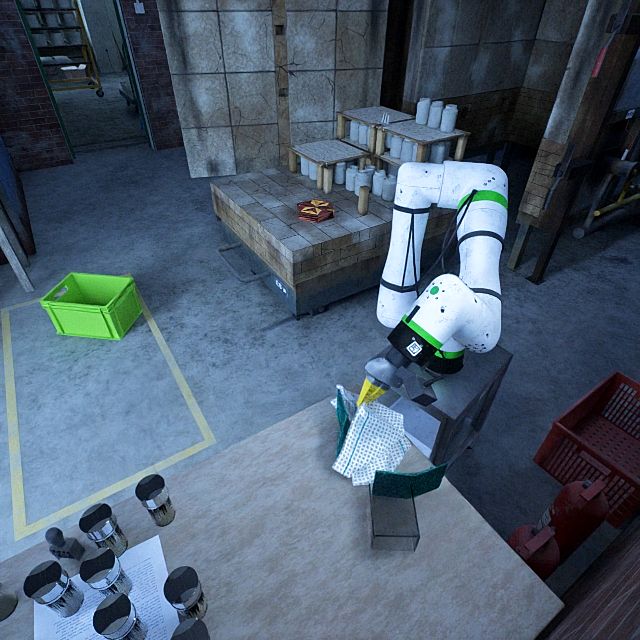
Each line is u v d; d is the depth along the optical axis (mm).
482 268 956
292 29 2651
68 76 8425
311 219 2127
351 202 2340
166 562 746
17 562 744
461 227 1042
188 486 859
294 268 1966
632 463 1743
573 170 2194
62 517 1556
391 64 3157
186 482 866
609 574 671
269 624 674
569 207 2485
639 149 2691
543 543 1061
